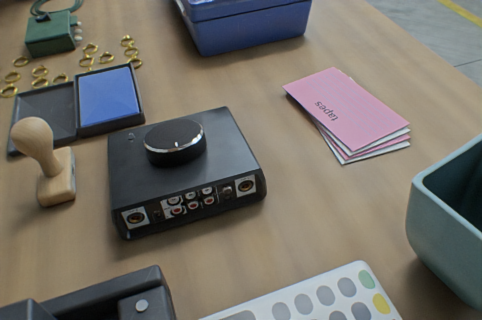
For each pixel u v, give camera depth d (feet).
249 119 1.374
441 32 7.584
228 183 1.031
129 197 0.978
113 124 1.335
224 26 1.592
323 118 1.314
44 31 1.732
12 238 1.057
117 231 0.986
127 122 1.350
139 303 0.789
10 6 2.163
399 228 1.032
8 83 1.605
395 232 1.024
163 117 1.402
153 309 0.786
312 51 1.680
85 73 1.541
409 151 1.232
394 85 1.483
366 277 0.855
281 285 0.933
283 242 1.017
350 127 1.277
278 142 1.285
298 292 0.837
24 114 1.434
